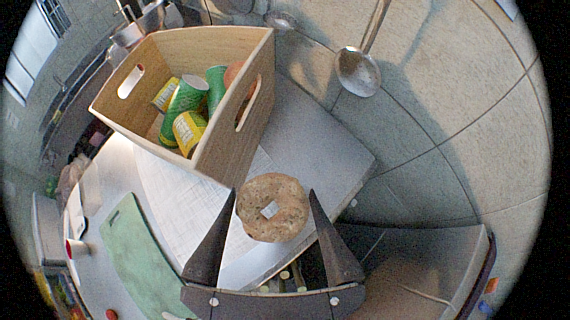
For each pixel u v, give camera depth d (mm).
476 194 142
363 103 341
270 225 174
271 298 69
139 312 180
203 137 156
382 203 510
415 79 196
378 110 315
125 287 206
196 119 290
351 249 516
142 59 297
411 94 221
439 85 160
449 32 93
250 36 261
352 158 388
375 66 214
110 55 346
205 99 378
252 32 251
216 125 167
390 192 436
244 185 189
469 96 114
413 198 349
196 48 316
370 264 346
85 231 260
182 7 699
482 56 61
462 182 178
